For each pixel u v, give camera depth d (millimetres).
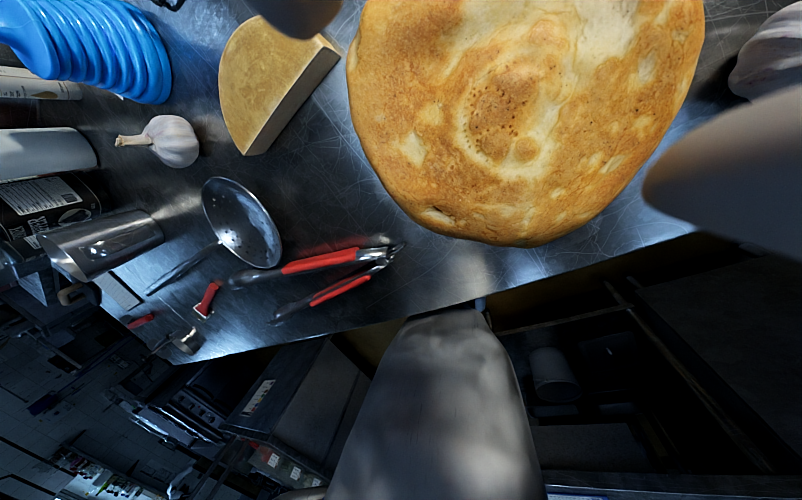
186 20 181
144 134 203
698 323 700
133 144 189
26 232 277
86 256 266
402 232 236
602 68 105
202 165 261
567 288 1181
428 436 172
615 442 636
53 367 3157
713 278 777
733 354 588
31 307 1982
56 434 2930
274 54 154
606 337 986
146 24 184
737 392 527
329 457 1342
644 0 90
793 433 425
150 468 3552
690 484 450
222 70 169
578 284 1152
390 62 129
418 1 110
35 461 2694
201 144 245
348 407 1623
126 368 3839
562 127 121
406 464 160
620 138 118
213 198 284
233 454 1272
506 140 129
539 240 158
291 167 230
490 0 105
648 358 1051
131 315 673
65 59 151
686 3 86
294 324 388
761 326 595
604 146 121
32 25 133
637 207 167
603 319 949
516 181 137
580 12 99
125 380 3440
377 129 150
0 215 246
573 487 557
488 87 121
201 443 2395
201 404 2250
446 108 133
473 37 116
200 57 195
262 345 476
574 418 1411
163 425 2354
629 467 576
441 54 123
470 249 226
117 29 171
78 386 3291
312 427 1343
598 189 131
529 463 149
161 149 208
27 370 2944
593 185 131
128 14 174
